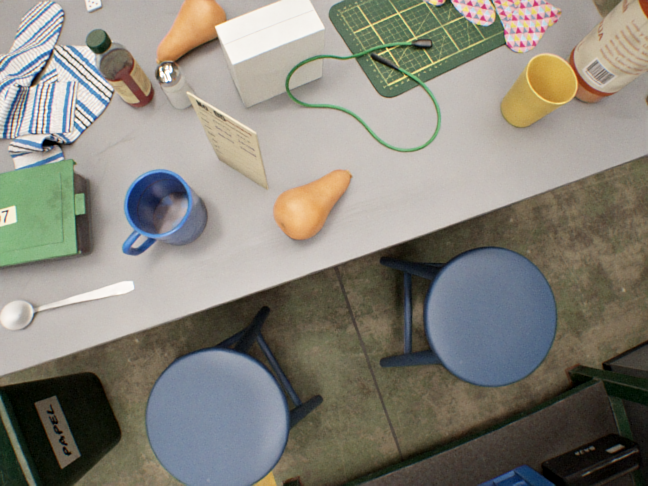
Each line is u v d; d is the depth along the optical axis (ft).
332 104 2.018
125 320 1.832
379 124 2.010
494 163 1.999
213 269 1.880
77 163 1.936
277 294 4.269
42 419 2.867
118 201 1.914
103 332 1.820
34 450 2.615
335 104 2.019
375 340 4.228
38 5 2.053
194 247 1.892
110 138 1.960
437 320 2.820
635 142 2.048
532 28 2.113
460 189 1.973
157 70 1.723
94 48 1.512
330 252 1.908
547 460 3.492
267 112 2.002
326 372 4.165
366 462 4.038
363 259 4.351
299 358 4.178
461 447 3.518
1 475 2.940
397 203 1.953
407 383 4.171
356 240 1.920
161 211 1.893
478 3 2.120
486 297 2.862
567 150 2.024
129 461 3.958
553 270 4.395
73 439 3.133
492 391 4.181
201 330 4.189
